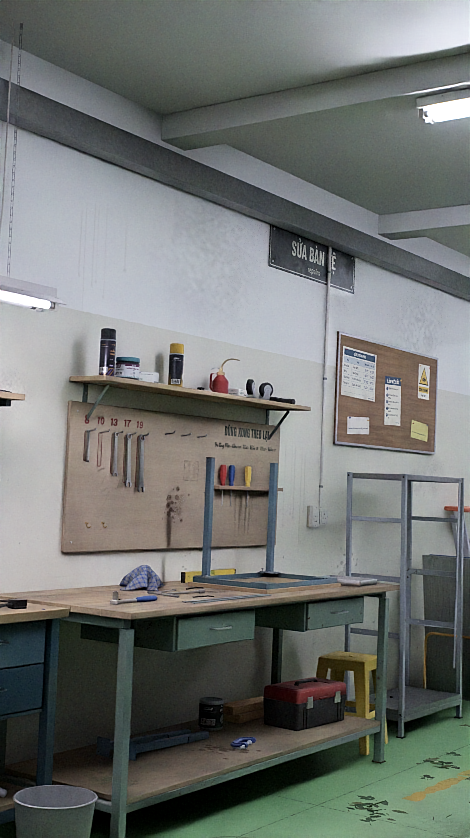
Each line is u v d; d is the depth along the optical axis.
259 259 5.740
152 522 5.013
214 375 5.426
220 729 5.038
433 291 7.400
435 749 5.713
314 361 6.179
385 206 6.572
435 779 5.112
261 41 4.216
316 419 6.197
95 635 4.302
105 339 4.597
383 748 5.400
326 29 4.081
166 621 4.107
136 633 4.185
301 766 5.250
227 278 5.513
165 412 5.088
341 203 6.417
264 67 4.475
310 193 6.143
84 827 3.534
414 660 7.179
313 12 3.940
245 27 4.093
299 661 6.056
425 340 7.303
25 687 3.766
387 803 4.672
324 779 5.031
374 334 6.740
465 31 4.049
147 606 4.053
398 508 6.996
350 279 6.493
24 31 4.213
